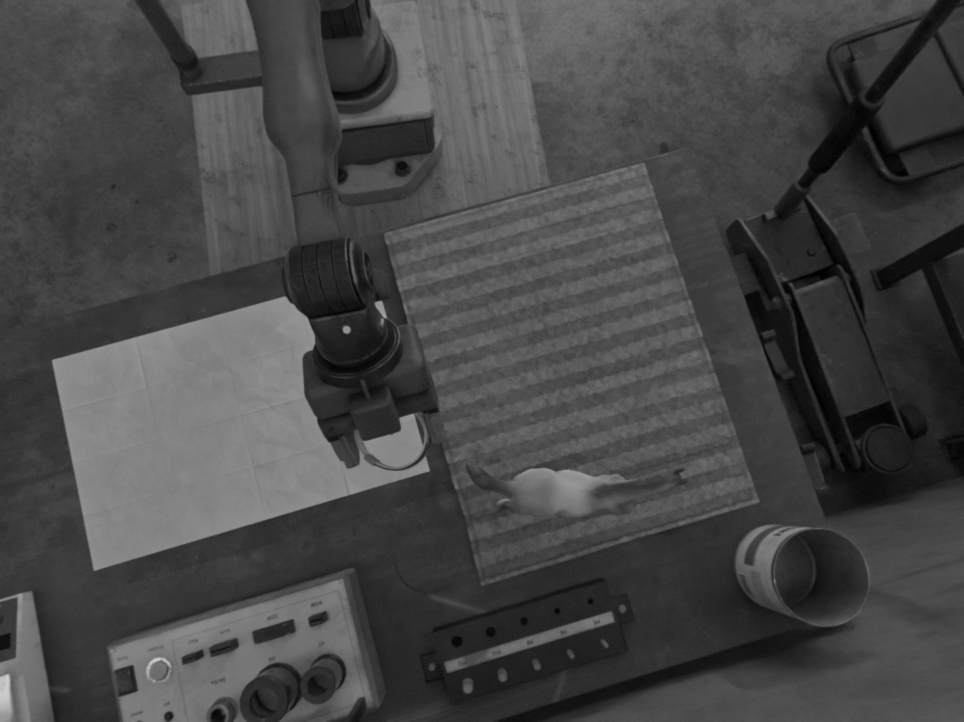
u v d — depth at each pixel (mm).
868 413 1729
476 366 892
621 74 1909
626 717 778
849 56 1923
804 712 663
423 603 847
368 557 855
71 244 1815
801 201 1615
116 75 1895
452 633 811
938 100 1773
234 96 1150
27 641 809
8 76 1891
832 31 1935
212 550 855
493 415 881
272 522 861
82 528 858
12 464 870
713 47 1925
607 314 905
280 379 890
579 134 1879
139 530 858
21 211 1829
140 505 863
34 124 1869
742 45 1926
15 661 790
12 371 890
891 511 1538
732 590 853
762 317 1765
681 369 894
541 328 901
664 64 1915
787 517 868
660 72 1911
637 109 1893
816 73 1914
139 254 1812
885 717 609
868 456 1610
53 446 874
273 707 762
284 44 481
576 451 875
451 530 862
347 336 504
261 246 1108
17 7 1925
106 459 872
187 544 856
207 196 1121
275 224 1115
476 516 861
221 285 911
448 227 922
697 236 928
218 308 906
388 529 861
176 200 1838
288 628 769
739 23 1937
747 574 815
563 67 1911
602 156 1869
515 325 902
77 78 1892
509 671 805
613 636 812
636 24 1934
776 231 1712
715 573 856
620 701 834
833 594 800
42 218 1826
